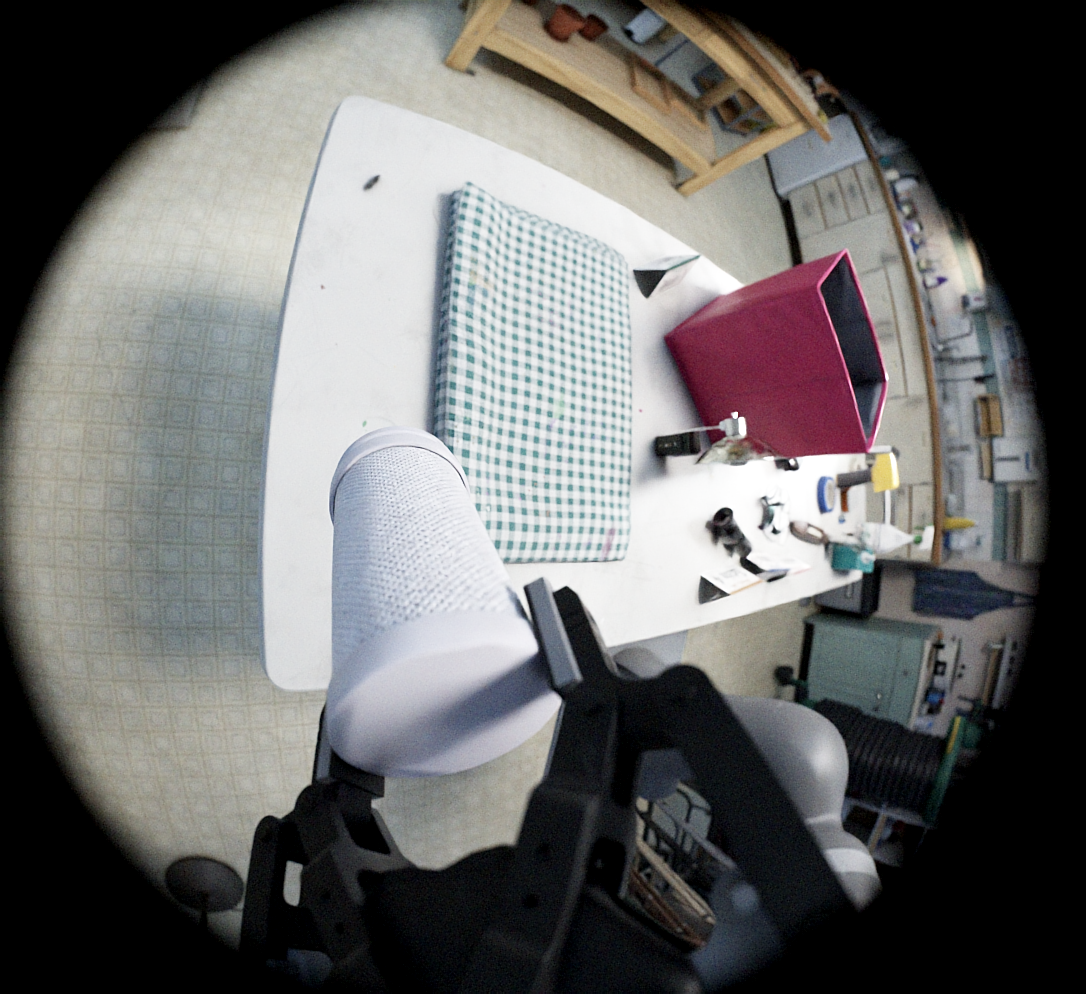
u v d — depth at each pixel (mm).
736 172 2320
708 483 750
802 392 561
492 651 93
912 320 1914
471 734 110
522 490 526
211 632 917
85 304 717
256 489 985
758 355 578
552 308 553
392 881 70
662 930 54
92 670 739
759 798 54
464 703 101
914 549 1954
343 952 54
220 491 937
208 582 919
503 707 108
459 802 1270
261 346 980
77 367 723
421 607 99
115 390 786
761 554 854
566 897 52
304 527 404
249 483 976
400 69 1120
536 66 1220
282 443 392
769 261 2444
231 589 949
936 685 1868
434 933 58
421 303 467
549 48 1174
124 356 792
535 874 56
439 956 54
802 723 469
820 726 462
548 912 51
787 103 1175
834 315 648
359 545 127
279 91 915
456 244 457
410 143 449
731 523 715
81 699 712
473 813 1296
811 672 2476
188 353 882
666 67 2009
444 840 1236
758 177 2516
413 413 464
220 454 936
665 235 705
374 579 111
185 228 841
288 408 395
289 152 966
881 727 1655
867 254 2109
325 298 409
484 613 99
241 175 902
